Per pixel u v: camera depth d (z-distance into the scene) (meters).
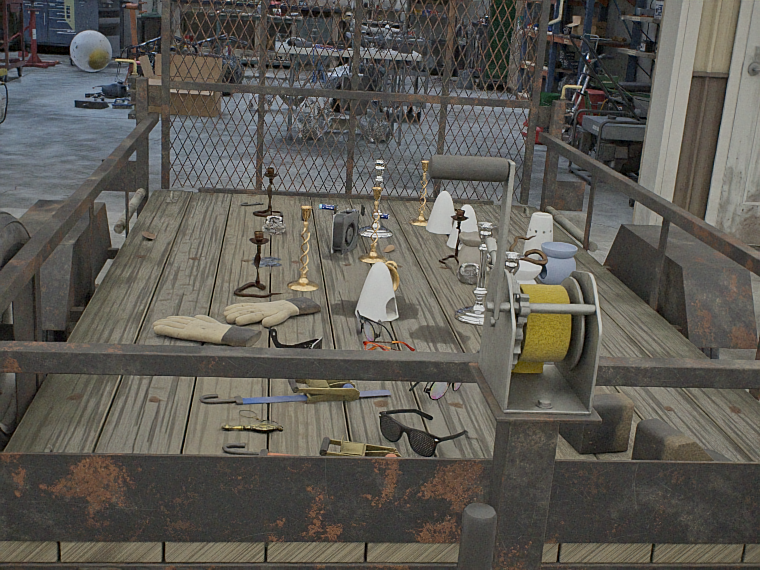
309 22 14.023
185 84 3.622
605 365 1.408
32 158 6.488
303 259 2.913
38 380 1.937
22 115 8.281
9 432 1.835
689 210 5.318
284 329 2.318
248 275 2.722
